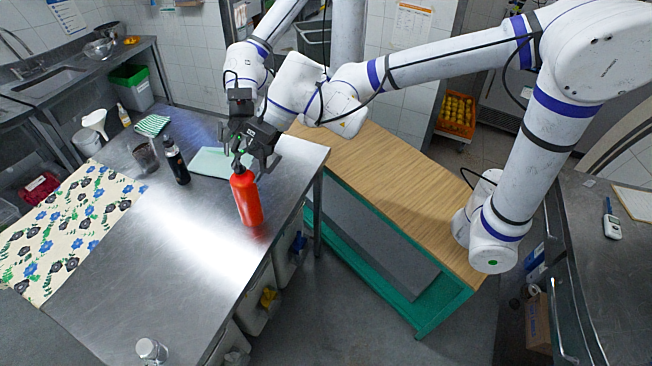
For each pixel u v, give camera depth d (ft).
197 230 3.165
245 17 10.876
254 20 13.165
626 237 2.920
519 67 1.879
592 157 5.445
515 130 8.474
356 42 3.763
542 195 2.025
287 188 3.567
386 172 4.388
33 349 4.649
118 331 2.353
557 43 1.391
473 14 8.501
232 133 2.800
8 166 5.405
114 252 2.941
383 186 4.201
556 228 3.341
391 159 4.577
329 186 6.426
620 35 1.155
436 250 3.476
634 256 2.753
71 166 6.653
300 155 3.955
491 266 2.684
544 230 3.659
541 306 3.956
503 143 8.709
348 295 5.603
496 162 8.093
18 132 5.397
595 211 3.196
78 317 2.411
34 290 2.574
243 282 2.760
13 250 2.906
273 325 5.211
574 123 1.525
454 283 5.155
